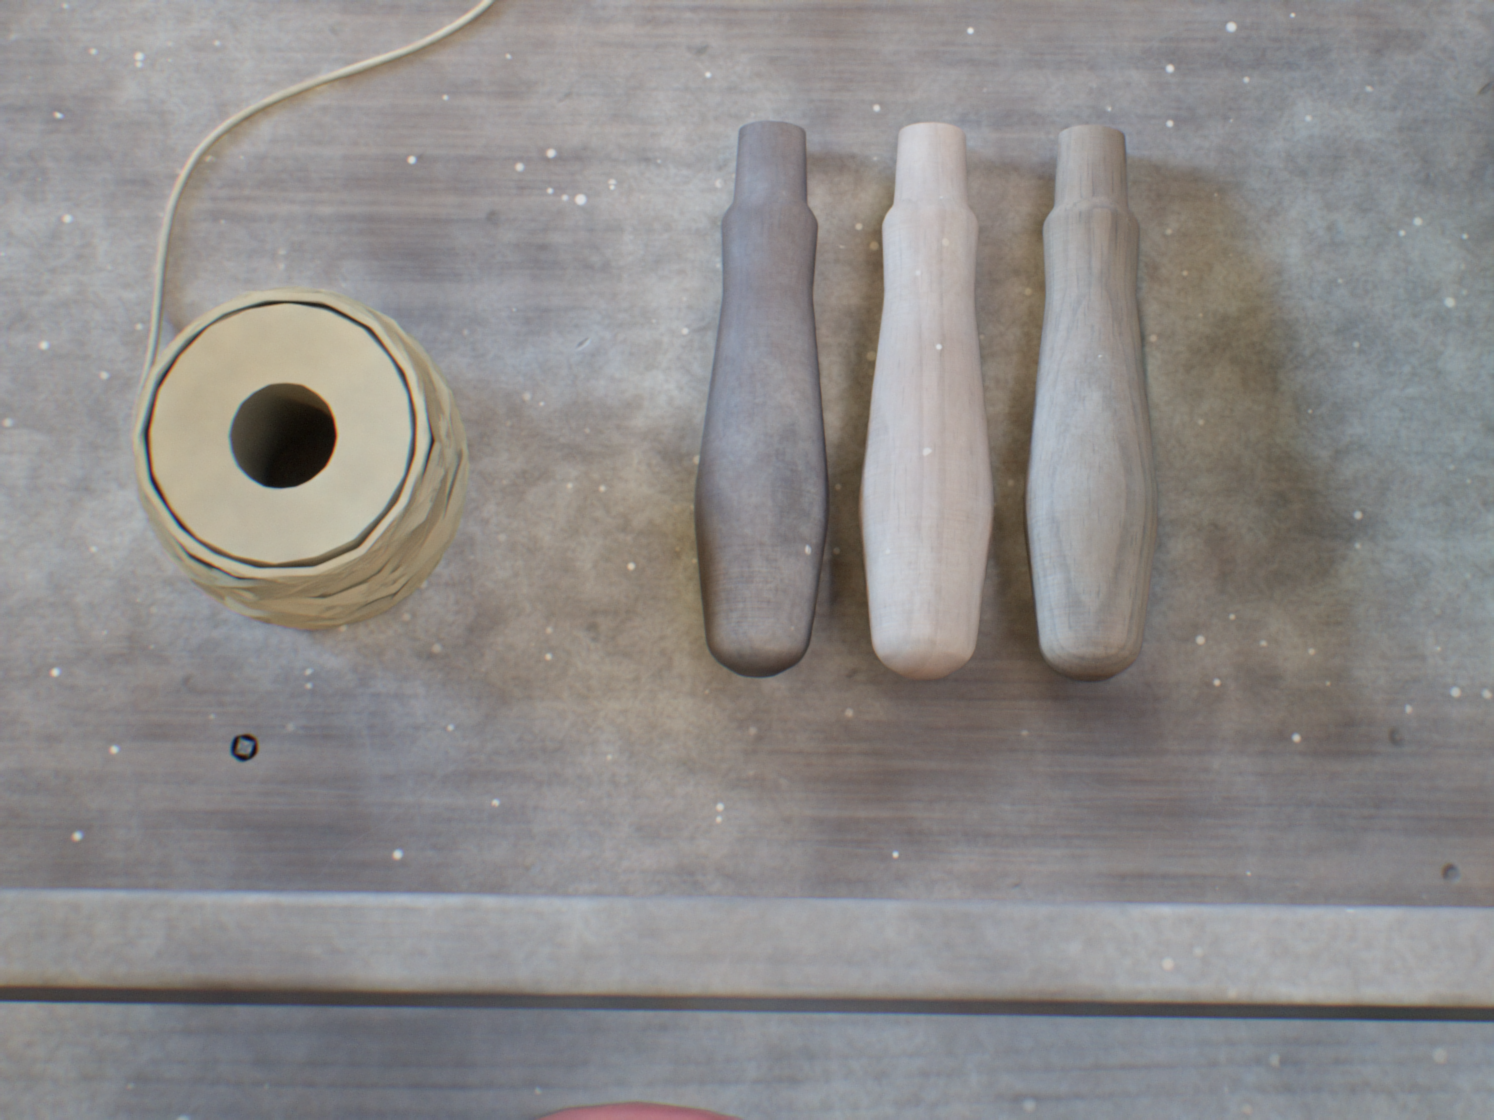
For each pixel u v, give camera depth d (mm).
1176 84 1006
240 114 1002
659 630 976
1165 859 964
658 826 966
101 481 984
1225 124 1004
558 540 981
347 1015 571
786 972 508
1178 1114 568
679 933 509
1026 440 986
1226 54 1007
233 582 921
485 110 1004
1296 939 508
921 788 968
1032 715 972
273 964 508
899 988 507
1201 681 973
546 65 1007
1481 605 977
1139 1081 569
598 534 981
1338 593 978
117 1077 569
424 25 1009
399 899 510
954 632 948
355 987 508
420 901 510
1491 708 972
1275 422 987
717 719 971
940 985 507
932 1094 568
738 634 947
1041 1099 568
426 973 508
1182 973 507
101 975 508
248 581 921
